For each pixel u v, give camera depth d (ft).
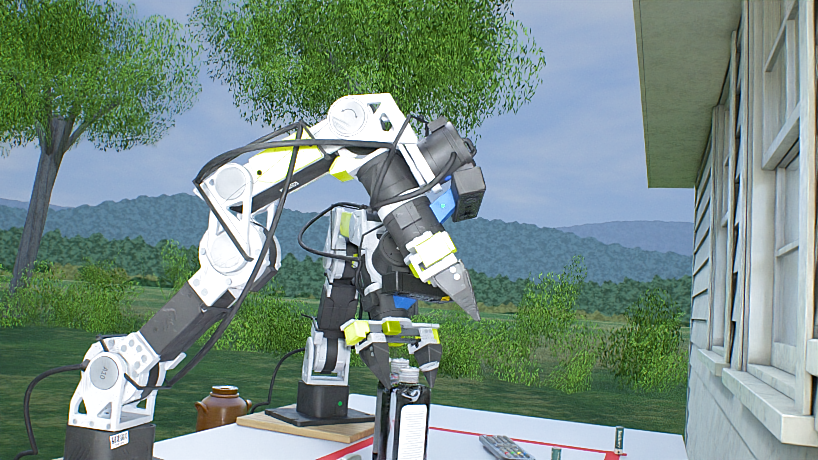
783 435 3.533
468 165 2.351
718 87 10.145
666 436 4.634
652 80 10.104
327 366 4.105
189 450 3.269
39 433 13.293
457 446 3.865
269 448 3.458
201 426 11.953
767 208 6.524
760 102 6.661
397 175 2.355
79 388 2.437
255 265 2.326
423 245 2.116
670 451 4.116
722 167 10.827
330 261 3.873
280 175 2.404
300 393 4.172
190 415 16.608
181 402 18.291
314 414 4.038
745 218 6.678
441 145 2.327
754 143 6.637
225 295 2.513
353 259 3.172
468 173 2.225
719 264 10.669
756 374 5.825
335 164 2.404
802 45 3.880
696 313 14.981
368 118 2.342
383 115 2.357
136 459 2.481
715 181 10.916
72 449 2.438
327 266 3.893
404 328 3.118
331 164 2.517
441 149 2.325
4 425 13.653
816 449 3.576
